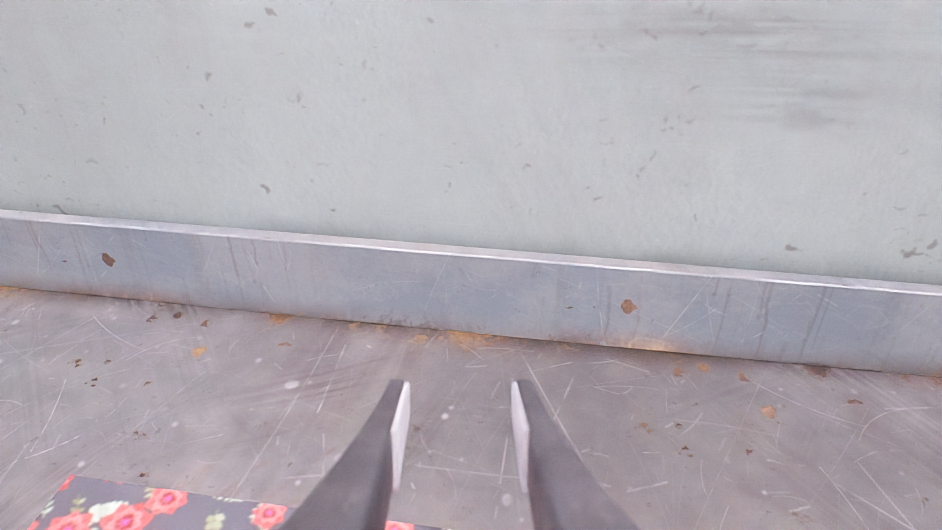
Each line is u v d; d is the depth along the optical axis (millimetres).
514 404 148
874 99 406
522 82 434
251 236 495
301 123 474
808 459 410
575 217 481
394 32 429
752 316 465
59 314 531
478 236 502
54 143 514
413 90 448
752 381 468
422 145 469
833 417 439
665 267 461
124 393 457
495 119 450
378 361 485
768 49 400
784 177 441
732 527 370
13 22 464
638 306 475
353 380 469
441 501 385
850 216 449
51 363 482
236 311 535
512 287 483
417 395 457
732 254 478
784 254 472
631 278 464
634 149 447
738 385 464
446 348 497
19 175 536
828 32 390
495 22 416
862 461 408
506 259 471
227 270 514
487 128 455
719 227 468
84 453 413
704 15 396
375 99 456
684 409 445
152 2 442
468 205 489
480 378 471
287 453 414
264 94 466
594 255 495
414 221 503
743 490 391
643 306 475
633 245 486
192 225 508
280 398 454
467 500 386
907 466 404
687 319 475
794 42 396
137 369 477
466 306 498
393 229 510
